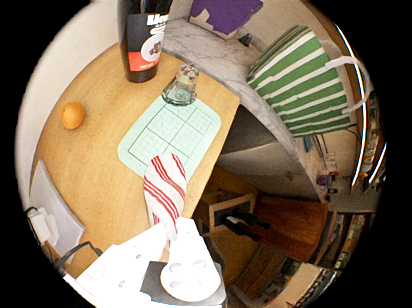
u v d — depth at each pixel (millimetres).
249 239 1293
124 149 153
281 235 801
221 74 255
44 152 70
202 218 790
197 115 208
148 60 127
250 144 564
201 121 209
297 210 785
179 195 133
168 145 181
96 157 134
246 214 578
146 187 134
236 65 291
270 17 200
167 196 119
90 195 119
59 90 81
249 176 1011
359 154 262
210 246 775
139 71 141
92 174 127
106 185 135
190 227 77
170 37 216
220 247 1111
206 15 212
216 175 1212
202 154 201
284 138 330
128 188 150
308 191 645
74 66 86
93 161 130
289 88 215
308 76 145
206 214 719
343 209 551
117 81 156
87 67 121
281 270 758
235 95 259
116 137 152
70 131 111
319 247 588
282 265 756
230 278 1081
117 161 149
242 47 351
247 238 1280
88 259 75
